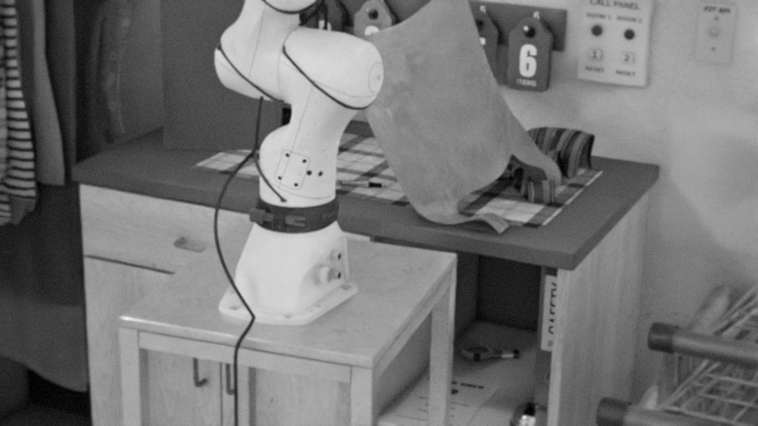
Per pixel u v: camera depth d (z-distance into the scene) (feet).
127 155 9.329
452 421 8.756
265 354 6.336
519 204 8.536
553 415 8.195
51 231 9.700
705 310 8.559
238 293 6.450
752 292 7.467
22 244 9.856
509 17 9.460
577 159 9.020
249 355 6.365
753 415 5.796
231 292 6.759
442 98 8.075
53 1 9.108
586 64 9.278
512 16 9.449
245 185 8.785
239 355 6.383
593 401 8.921
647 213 9.469
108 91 10.238
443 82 8.053
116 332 9.357
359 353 6.204
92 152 10.039
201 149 9.488
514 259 7.933
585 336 8.470
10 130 8.991
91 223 9.173
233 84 6.623
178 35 9.247
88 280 9.328
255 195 8.607
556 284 8.698
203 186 8.750
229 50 6.546
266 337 6.344
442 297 7.376
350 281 6.903
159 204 8.891
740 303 7.268
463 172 8.228
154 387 9.356
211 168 9.084
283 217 6.588
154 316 6.538
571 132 9.126
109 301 9.303
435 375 7.533
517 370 9.474
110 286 9.262
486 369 9.480
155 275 9.072
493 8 9.490
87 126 9.987
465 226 8.146
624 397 9.730
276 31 6.434
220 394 9.133
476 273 10.116
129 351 6.567
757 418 5.760
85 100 9.926
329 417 8.812
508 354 9.652
